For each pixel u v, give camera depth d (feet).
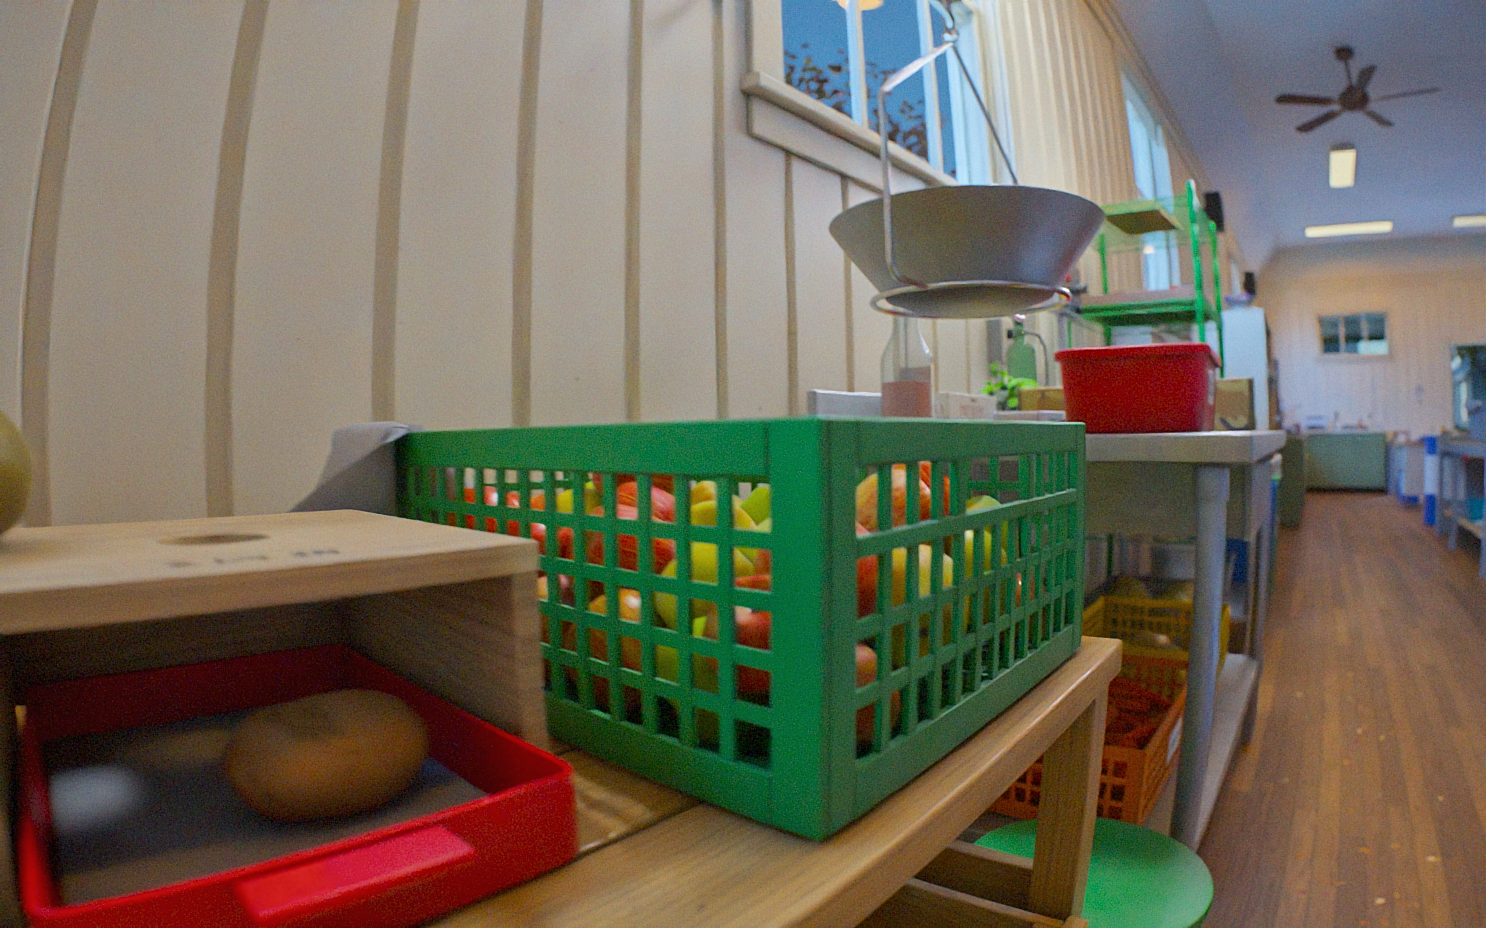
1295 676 7.717
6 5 1.481
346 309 2.440
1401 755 5.195
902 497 1.624
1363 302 29.836
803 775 1.048
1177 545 9.340
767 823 1.092
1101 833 2.913
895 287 2.836
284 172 2.245
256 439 2.208
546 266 3.076
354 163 2.435
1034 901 2.021
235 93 2.126
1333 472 29.856
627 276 3.465
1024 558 1.617
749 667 1.164
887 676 1.166
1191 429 3.112
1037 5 8.149
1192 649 3.044
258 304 2.205
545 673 1.620
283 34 2.191
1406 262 28.262
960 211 2.481
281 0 2.168
